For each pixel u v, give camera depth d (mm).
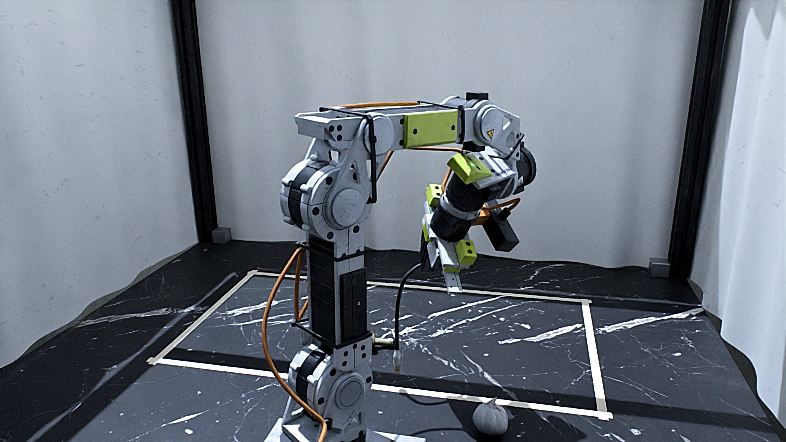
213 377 1032
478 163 796
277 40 1514
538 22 1363
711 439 872
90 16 1246
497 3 1373
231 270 1480
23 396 983
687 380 1016
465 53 1430
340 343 695
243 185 1637
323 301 704
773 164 1011
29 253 1123
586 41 1361
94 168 1275
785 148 976
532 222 1500
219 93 1576
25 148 1089
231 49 1533
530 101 1417
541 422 911
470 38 1417
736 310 1110
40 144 1129
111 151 1330
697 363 1066
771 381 937
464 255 838
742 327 1098
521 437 879
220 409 947
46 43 1140
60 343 1146
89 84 1245
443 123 715
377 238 1601
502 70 1413
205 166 1604
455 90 1462
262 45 1522
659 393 980
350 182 642
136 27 1380
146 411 943
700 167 1328
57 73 1169
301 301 1313
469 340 1148
